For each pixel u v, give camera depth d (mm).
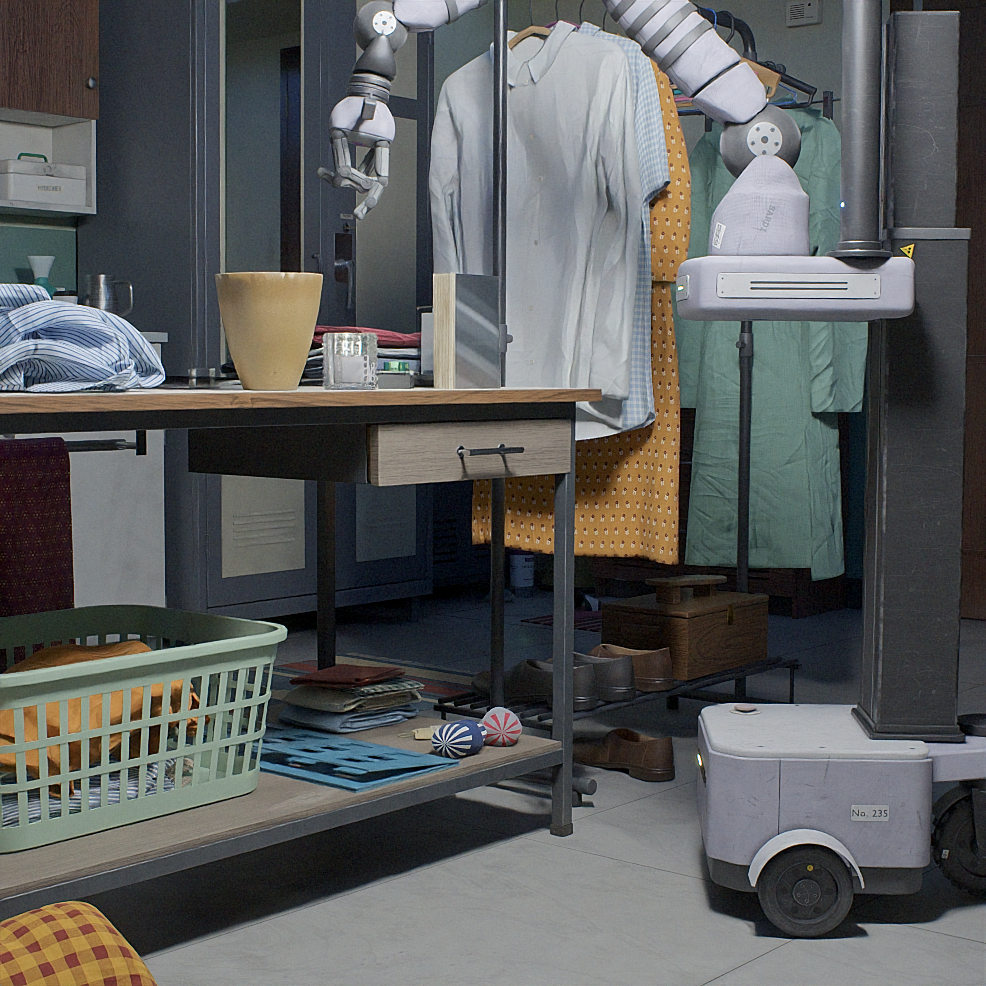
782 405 3727
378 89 2339
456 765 2617
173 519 4524
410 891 2512
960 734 2399
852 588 5496
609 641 3505
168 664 2270
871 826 2335
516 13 6162
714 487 3811
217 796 2379
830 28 5444
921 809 2331
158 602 4486
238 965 2192
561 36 3024
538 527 3316
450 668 4370
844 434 5444
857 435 5467
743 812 2345
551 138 3059
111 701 2304
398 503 5035
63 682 2137
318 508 3137
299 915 2397
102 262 4661
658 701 3960
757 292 2273
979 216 5154
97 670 2163
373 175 4884
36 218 4649
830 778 2333
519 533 3340
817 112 3639
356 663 4424
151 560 4460
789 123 2399
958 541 2382
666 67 2414
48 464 2742
